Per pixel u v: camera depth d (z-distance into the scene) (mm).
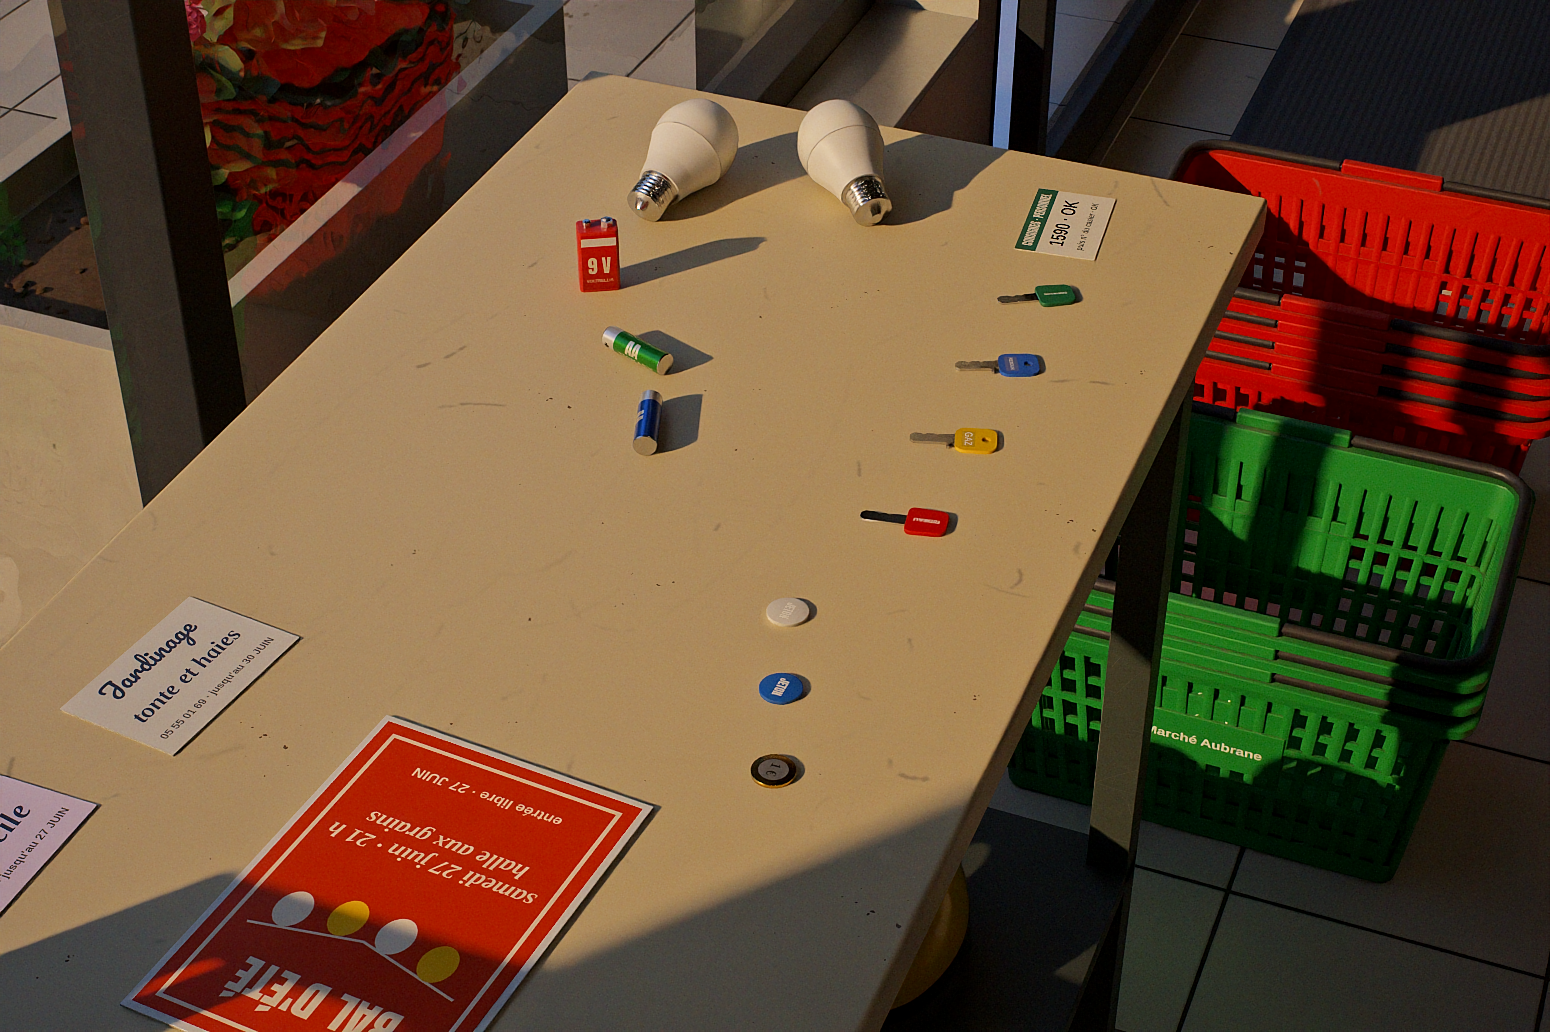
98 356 2283
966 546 1383
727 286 1605
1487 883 2369
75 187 2617
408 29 2735
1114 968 2095
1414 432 2623
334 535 1389
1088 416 1486
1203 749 2329
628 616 1332
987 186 1713
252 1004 1106
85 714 1264
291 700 1276
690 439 1466
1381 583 2471
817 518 1403
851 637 1318
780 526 1397
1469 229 2780
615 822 1201
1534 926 2324
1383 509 2432
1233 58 3783
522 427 1475
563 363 1531
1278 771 2310
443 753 1240
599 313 1578
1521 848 2407
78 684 1285
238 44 2583
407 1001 1108
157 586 1351
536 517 1403
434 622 1327
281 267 2402
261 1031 1093
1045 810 2448
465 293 1597
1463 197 2771
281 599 1343
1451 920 2329
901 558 1374
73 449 2370
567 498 1418
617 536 1389
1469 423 2567
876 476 1436
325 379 1516
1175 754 2348
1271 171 2836
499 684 1286
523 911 1153
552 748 1247
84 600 1341
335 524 1397
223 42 2585
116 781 1226
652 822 1204
